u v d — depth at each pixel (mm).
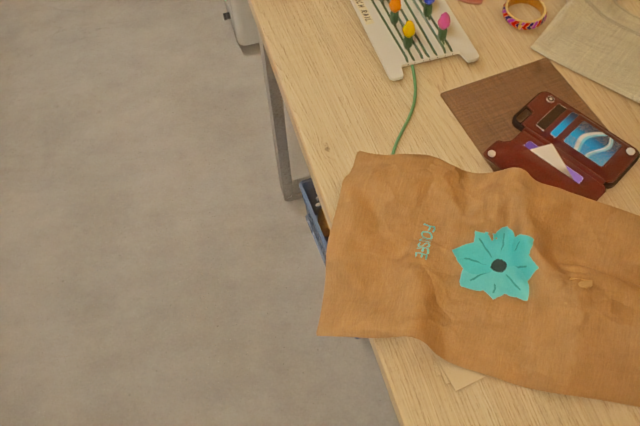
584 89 892
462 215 766
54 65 2202
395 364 693
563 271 708
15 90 2146
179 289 1723
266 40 969
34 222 1857
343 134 865
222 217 1839
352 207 777
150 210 1862
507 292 718
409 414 664
